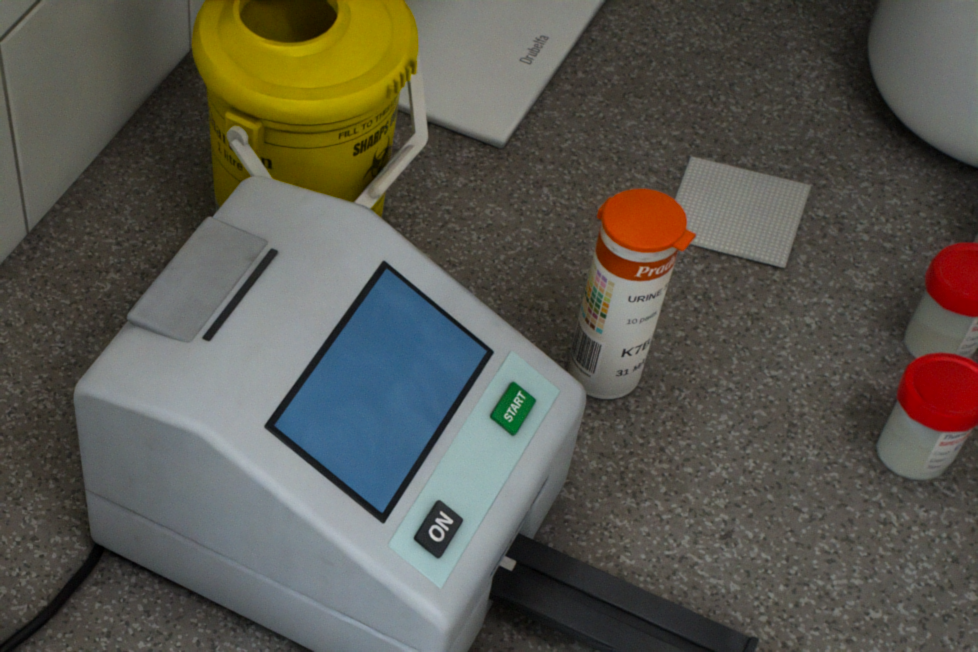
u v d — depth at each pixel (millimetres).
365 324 828
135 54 1093
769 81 1132
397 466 805
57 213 1066
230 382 789
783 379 983
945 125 1055
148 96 1133
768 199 1064
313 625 846
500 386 847
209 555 851
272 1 976
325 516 781
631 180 1080
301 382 802
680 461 949
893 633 883
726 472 944
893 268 1033
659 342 1001
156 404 785
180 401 784
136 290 1027
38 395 979
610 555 912
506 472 829
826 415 968
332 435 797
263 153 934
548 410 854
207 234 850
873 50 1099
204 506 818
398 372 825
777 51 1149
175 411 781
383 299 838
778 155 1091
